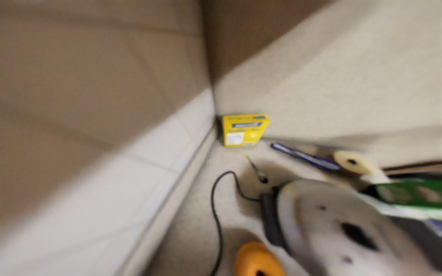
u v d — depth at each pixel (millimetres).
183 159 232
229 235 219
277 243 168
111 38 76
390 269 128
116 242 124
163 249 207
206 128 327
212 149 405
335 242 147
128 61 90
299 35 161
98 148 85
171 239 218
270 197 219
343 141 351
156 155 150
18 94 51
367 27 140
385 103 217
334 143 372
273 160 357
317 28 151
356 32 146
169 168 189
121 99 92
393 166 410
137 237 156
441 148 283
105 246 112
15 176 55
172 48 129
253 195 276
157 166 158
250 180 307
